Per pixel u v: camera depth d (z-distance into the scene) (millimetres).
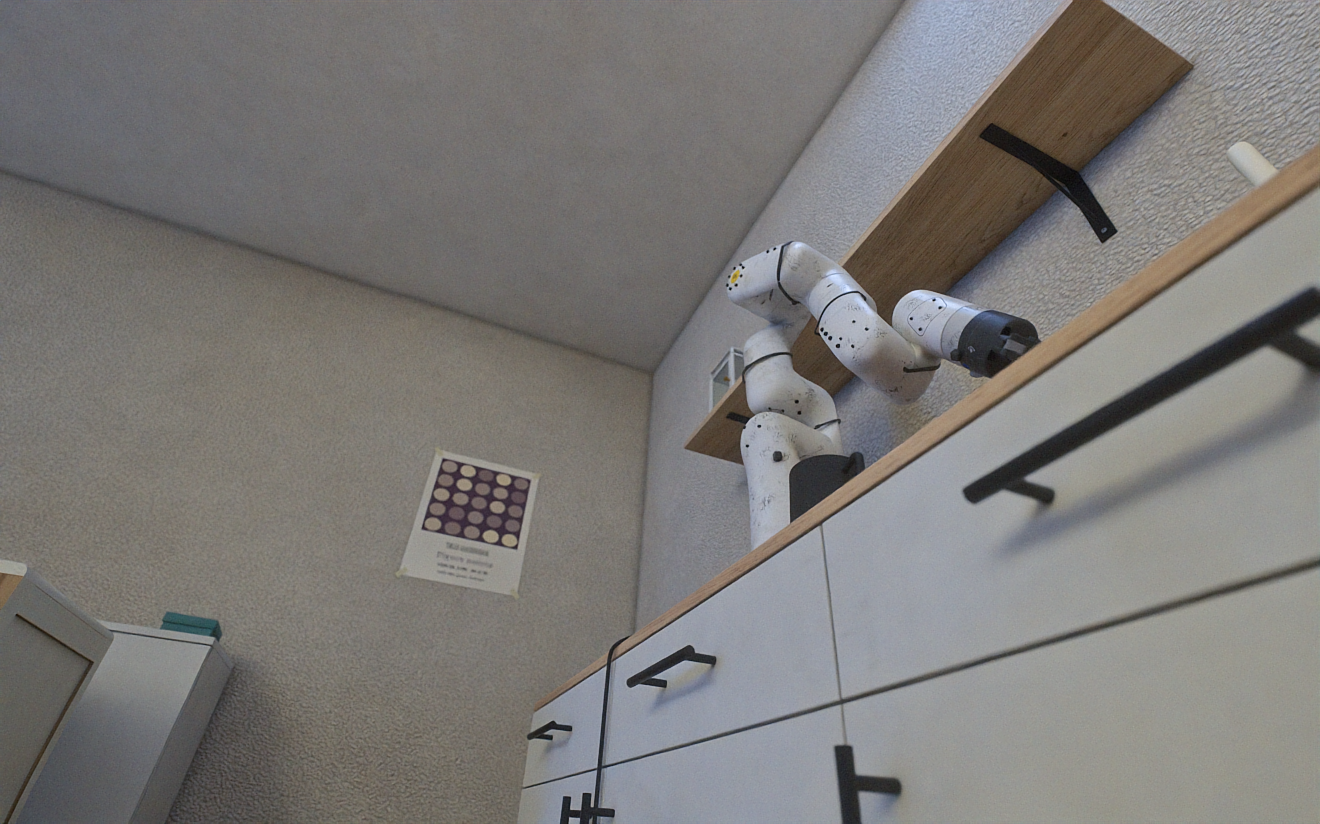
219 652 1495
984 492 325
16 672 939
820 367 1354
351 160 2093
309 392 2202
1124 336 319
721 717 589
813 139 1960
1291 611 227
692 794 598
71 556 1655
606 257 2404
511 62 1813
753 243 2202
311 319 2365
